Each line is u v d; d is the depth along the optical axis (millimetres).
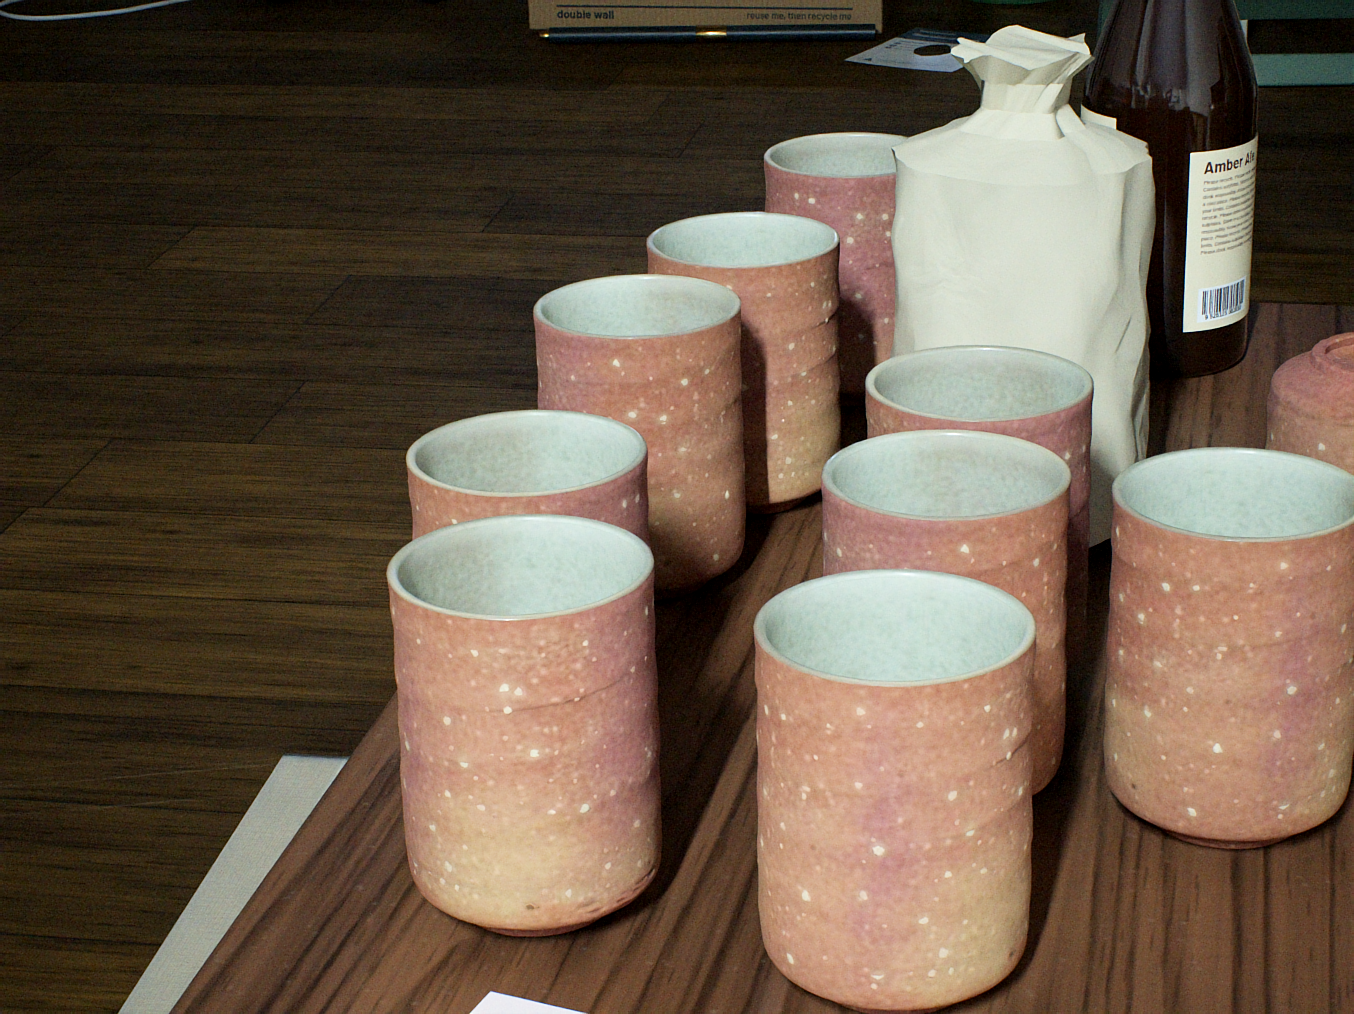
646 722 718
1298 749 745
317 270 2691
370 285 2641
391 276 2668
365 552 2031
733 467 925
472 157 3074
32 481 2183
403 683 712
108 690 1825
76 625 1923
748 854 773
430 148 3116
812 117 3200
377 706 1791
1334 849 767
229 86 3425
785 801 674
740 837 783
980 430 810
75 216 2894
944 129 936
